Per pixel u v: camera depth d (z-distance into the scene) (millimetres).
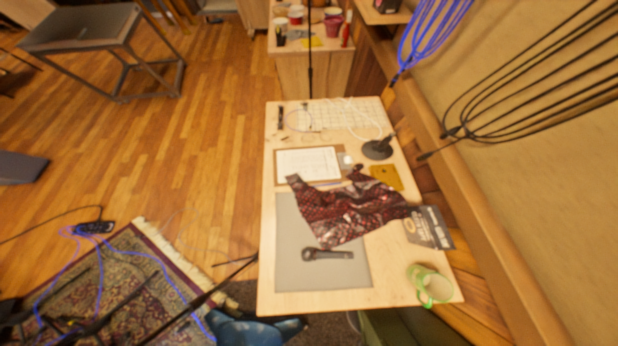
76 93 2199
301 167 722
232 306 1137
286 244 582
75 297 1165
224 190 1535
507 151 371
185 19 3165
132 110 2040
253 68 2410
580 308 288
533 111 323
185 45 2727
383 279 532
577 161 276
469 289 497
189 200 1495
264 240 590
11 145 1808
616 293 252
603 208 256
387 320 629
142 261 1265
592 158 261
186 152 1738
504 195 385
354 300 508
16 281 1222
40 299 1162
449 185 473
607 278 258
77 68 2462
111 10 1656
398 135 797
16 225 1411
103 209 1466
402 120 753
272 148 775
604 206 255
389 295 513
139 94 2014
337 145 775
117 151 1755
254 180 1579
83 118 1984
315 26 1396
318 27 1387
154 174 1622
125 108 2055
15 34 2969
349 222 603
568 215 292
